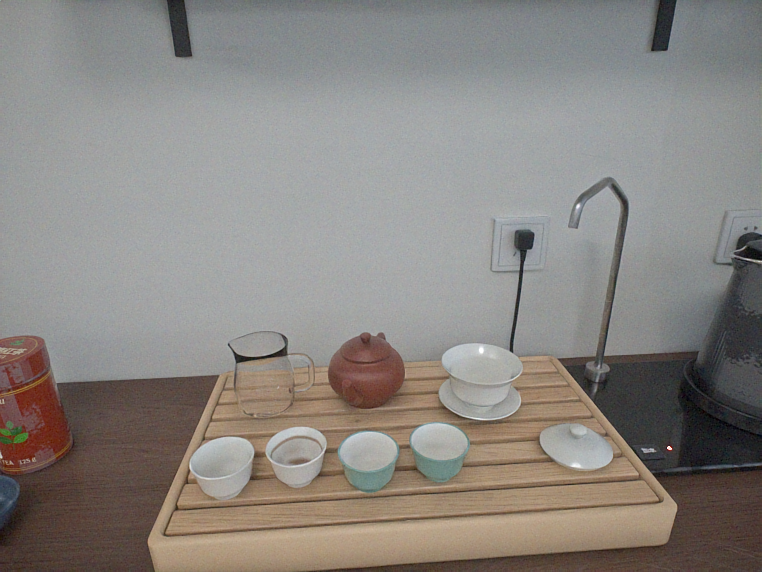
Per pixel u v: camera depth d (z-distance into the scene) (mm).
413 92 671
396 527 448
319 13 628
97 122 657
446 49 654
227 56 639
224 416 609
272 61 645
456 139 698
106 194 693
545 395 640
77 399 734
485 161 712
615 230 766
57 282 735
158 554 437
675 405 676
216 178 695
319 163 697
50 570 467
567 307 810
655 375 749
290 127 677
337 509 469
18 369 549
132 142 670
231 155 685
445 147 701
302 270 754
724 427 631
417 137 693
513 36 654
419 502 475
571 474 507
